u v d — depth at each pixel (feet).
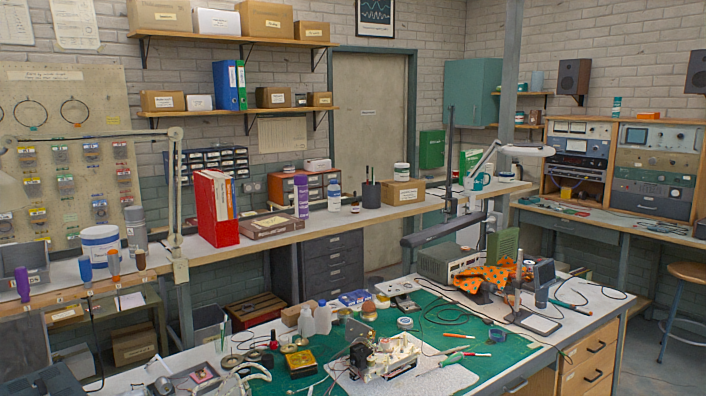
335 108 11.339
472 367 4.884
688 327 10.938
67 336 9.438
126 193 9.513
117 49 9.042
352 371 4.633
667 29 10.406
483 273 6.745
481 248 8.453
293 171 11.347
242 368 4.830
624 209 10.700
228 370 4.904
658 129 9.927
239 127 10.796
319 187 11.570
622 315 6.578
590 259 12.548
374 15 12.502
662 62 10.554
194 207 10.503
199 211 4.898
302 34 10.492
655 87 10.733
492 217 8.187
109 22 8.891
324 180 11.433
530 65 13.131
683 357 9.912
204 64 10.069
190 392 4.560
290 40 10.225
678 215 9.859
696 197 9.529
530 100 13.283
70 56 8.619
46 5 8.293
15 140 3.550
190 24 9.013
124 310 8.877
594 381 6.371
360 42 12.419
